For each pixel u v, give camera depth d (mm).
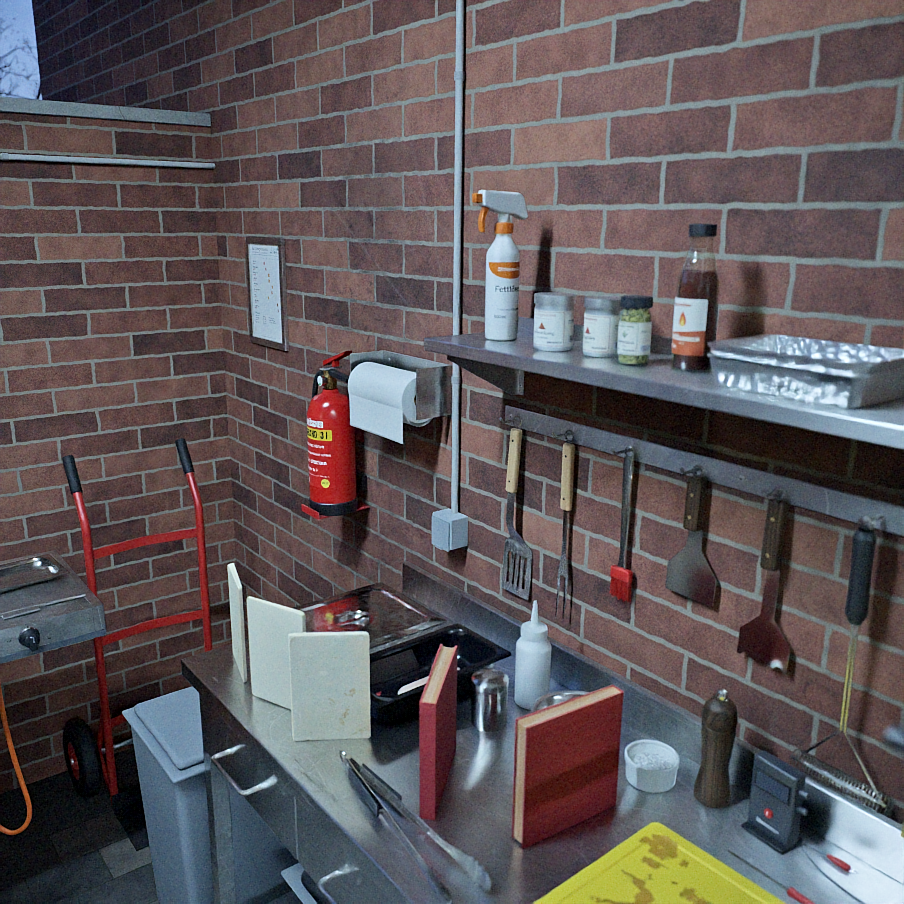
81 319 2656
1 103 2398
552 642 1775
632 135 1465
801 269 1262
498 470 1883
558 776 1311
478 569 1995
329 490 2245
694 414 1451
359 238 2181
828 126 1199
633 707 1615
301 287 2458
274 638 1650
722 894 1201
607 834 1338
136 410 2819
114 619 2922
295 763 1507
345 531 2470
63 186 2547
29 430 2631
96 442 2762
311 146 2298
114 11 3290
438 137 1873
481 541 1970
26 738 2823
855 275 1200
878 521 1221
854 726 1305
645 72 1425
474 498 1967
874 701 1273
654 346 1480
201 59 2750
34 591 2116
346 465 2245
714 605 1478
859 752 1305
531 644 1648
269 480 2825
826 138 1203
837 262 1218
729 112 1315
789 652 1358
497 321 1606
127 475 2846
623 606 1648
